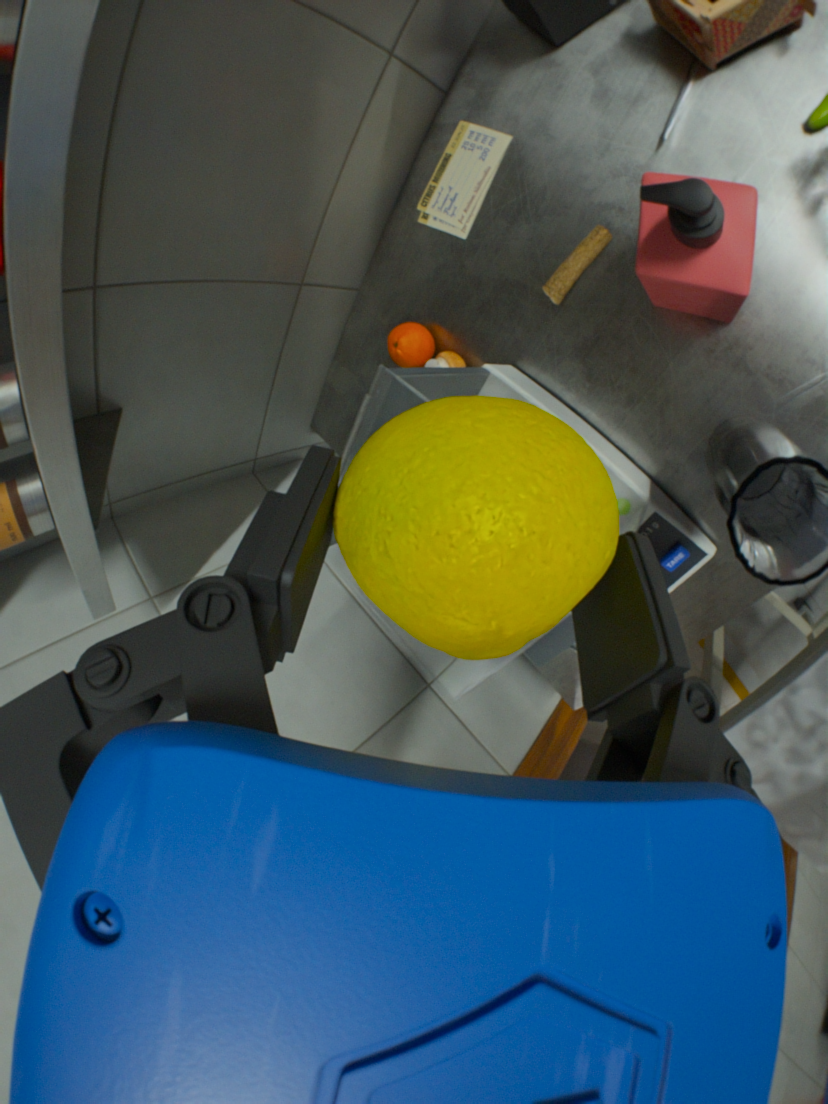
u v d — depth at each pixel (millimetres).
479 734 509
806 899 435
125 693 52
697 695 62
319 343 529
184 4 100
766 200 153
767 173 139
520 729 536
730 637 976
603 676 83
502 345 392
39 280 112
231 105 199
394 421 88
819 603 730
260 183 284
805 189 123
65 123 68
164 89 157
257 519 80
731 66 98
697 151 170
